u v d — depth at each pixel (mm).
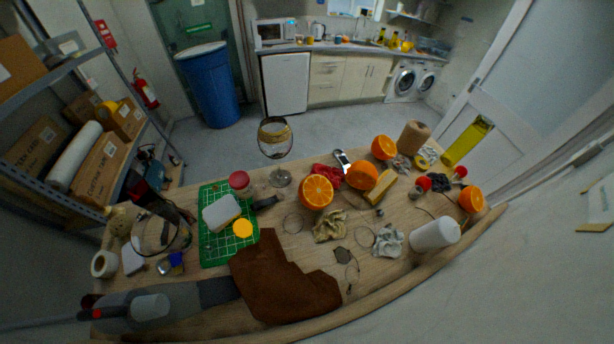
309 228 421
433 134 1460
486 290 118
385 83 2206
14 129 281
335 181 487
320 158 567
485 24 1108
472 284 150
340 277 345
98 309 161
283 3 1400
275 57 1453
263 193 486
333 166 545
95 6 637
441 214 426
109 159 672
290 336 227
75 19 506
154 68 1519
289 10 1480
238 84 2215
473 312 101
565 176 167
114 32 926
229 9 1362
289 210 453
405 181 505
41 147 392
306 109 2238
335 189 492
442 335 100
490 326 71
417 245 352
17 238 256
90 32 667
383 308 241
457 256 287
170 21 1256
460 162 1198
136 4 918
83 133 531
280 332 249
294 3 1422
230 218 412
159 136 1765
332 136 1905
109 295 221
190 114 2229
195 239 398
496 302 90
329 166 529
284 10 1469
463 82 1768
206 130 2021
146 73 1519
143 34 1176
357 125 2046
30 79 230
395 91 2259
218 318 287
